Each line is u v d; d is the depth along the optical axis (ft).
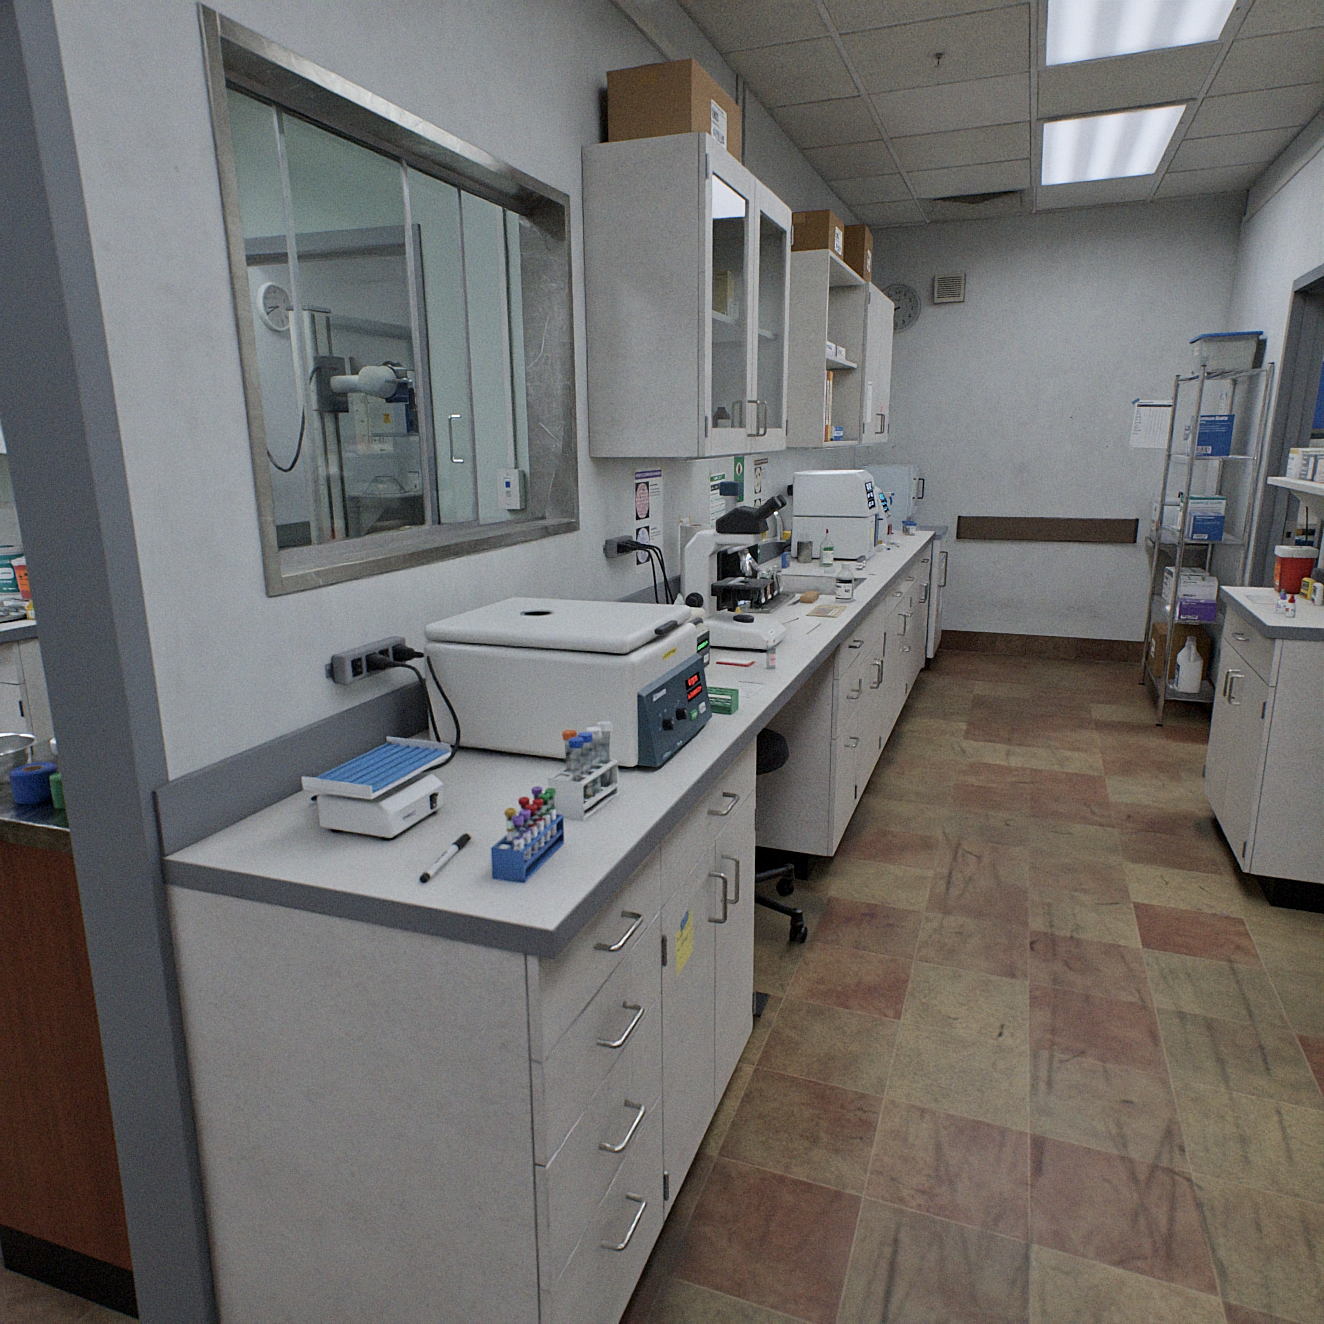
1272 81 12.184
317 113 5.473
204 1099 4.722
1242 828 10.198
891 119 13.227
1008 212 18.976
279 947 4.318
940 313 20.165
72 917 4.947
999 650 21.221
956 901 10.122
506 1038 3.968
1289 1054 7.693
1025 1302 5.534
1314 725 9.528
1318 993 8.512
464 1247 4.313
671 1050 5.537
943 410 20.554
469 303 9.287
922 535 17.911
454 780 5.389
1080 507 20.035
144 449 4.257
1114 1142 6.742
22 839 4.912
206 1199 4.879
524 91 7.040
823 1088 7.270
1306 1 9.971
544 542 7.823
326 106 5.402
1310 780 9.647
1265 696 9.687
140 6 4.119
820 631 9.351
